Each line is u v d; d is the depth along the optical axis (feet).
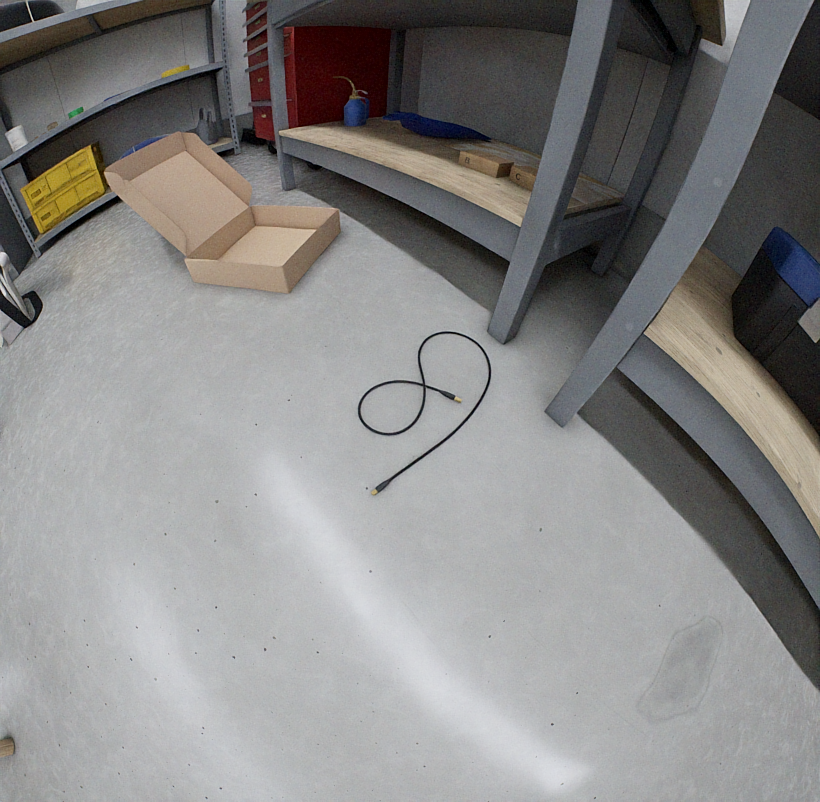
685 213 0.684
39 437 1.229
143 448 1.367
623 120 1.918
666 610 1.064
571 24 1.108
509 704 0.864
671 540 1.290
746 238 1.619
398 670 0.952
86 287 2.225
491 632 1.062
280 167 3.212
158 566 1.040
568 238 1.647
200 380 1.668
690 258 0.749
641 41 0.884
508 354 1.973
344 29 2.363
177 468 1.339
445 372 1.843
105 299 2.096
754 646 0.782
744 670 0.705
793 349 0.794
